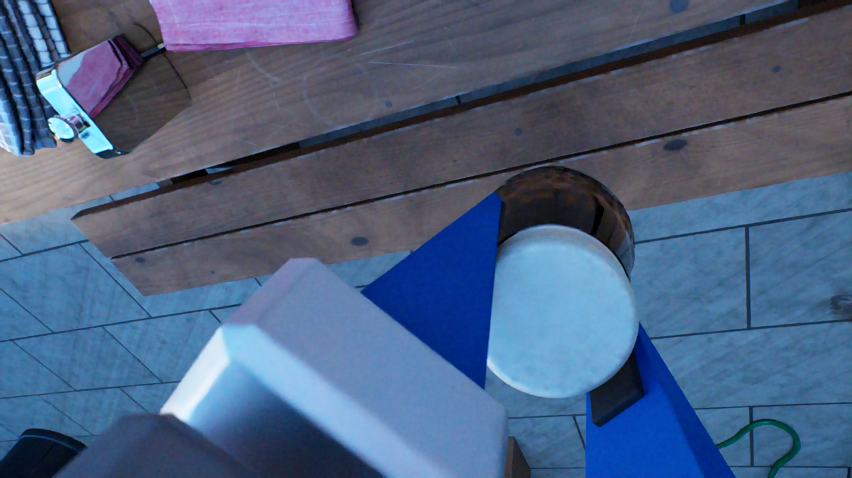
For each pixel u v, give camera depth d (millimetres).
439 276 59
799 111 696
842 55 645
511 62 410
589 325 87
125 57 418
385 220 948
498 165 832
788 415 1770
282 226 1004
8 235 1900
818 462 1908
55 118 366
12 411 2930
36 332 2319
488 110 774
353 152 865
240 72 457
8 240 1920
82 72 383
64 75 371
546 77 1172
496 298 90
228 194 976
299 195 946
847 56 645
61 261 1944
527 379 91
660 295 1526
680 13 366
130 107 414
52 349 2394
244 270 1109
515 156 816
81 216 1094
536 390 91
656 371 90
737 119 724
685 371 1718
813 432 1804
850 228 1279
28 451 2927
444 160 844
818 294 1424
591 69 735
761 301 1474
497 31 396
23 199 618
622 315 86
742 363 1647
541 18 385
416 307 50
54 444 3015
